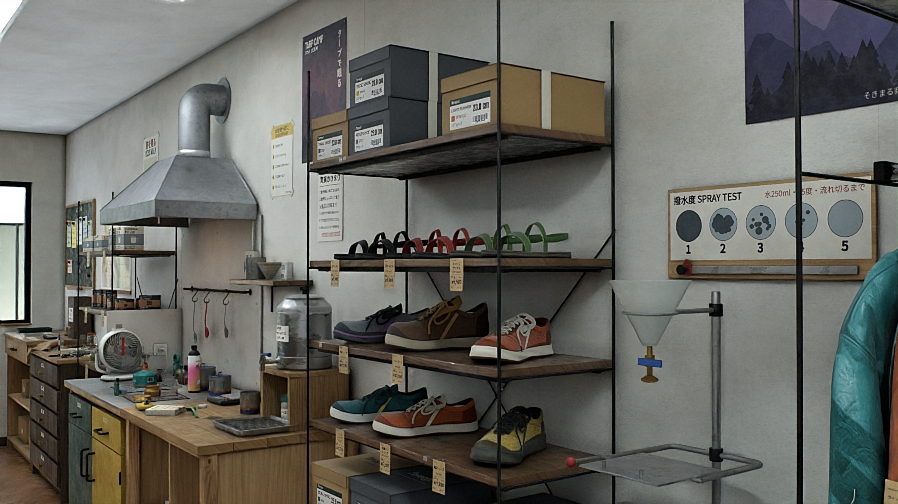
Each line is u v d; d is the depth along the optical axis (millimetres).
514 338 1973
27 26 3802
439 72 2293
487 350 1907
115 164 5693
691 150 1867
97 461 3688
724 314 1794
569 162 2177
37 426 5513
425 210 2702
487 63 2392
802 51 1650
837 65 1591
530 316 2071
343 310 3127
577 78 1978
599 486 2081
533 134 1884
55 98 5436
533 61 2292
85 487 3865
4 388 6655
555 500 2113
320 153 2506
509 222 2368
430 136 2268
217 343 4112
